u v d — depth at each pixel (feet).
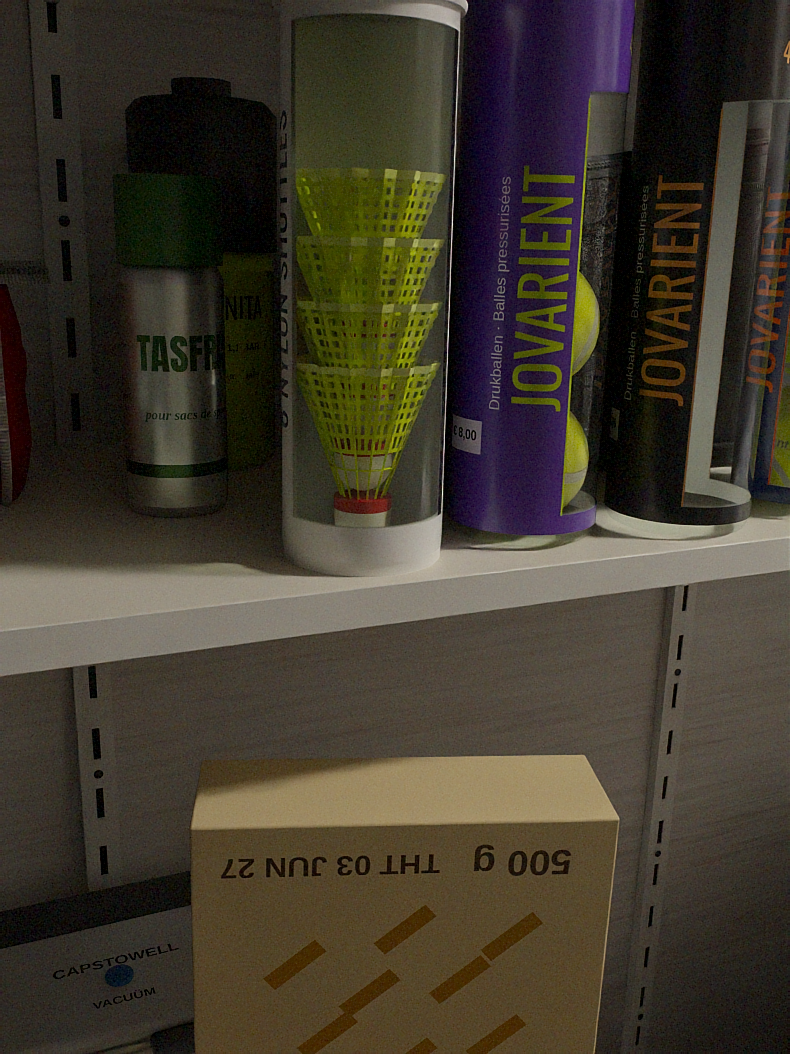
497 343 1.510
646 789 3.349
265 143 1.954
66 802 2.547
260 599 1.342
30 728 2.461
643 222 1.590
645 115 1.564
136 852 2.661
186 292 1.618
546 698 3.080
